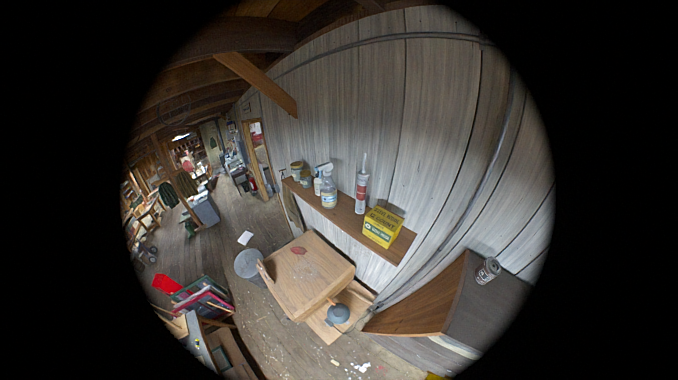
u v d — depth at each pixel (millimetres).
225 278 1689
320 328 819
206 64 492
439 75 246
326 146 759
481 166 276
